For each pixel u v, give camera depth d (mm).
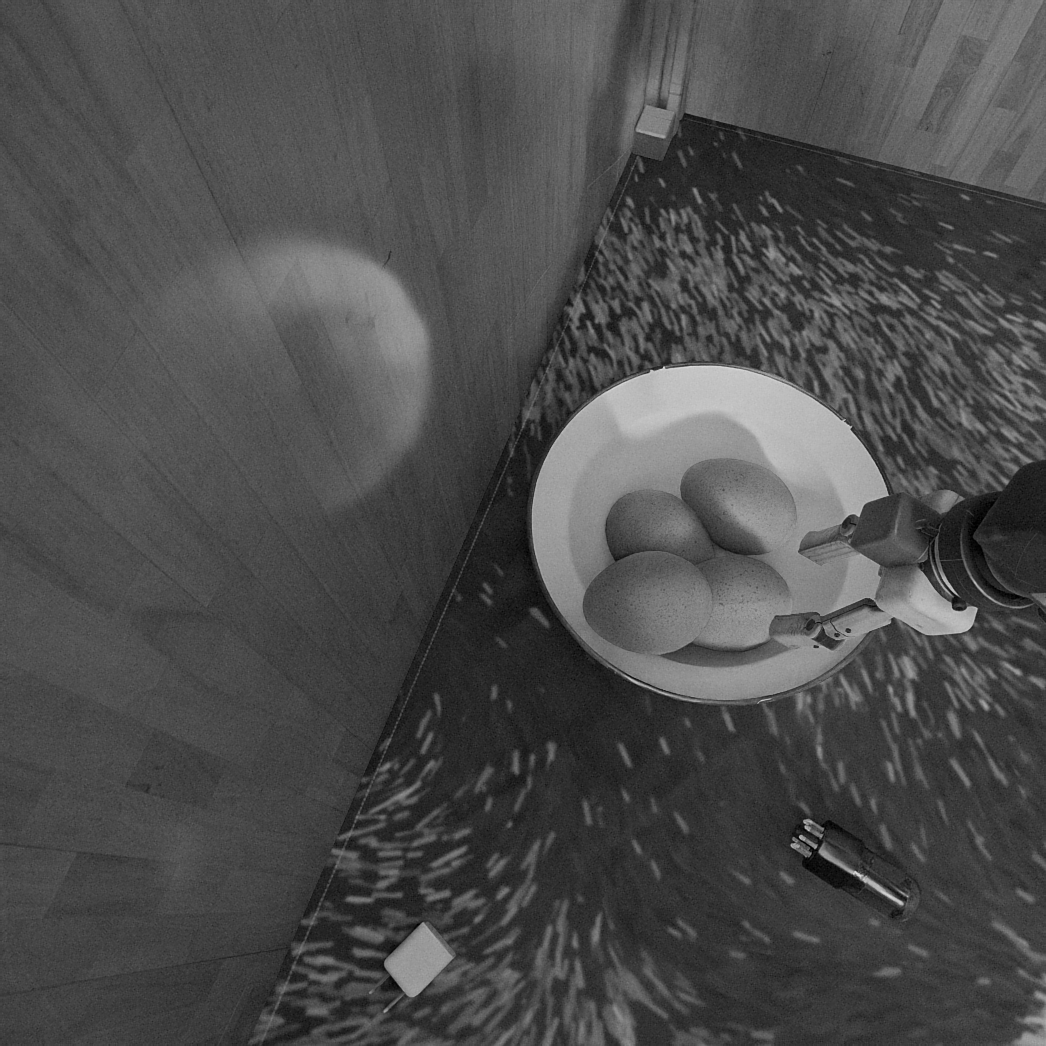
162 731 296
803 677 524
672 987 520
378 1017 518
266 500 315
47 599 219
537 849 551
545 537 566
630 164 759
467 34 352
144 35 190
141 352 223
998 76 653
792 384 593
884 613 398
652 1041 510
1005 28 622
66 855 264
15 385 187
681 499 629
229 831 382
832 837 520
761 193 743
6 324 179
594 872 545
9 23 158
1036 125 675
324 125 271
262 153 245
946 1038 506
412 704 587
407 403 424
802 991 517
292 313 290
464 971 526
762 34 690
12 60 161
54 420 201
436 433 484
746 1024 512
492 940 532
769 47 697
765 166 754
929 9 629
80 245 192
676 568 499
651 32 686
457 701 587
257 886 441
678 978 522
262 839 426
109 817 281
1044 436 650
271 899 469
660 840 551
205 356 250
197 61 208
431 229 382
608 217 738
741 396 605
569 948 529
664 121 740
